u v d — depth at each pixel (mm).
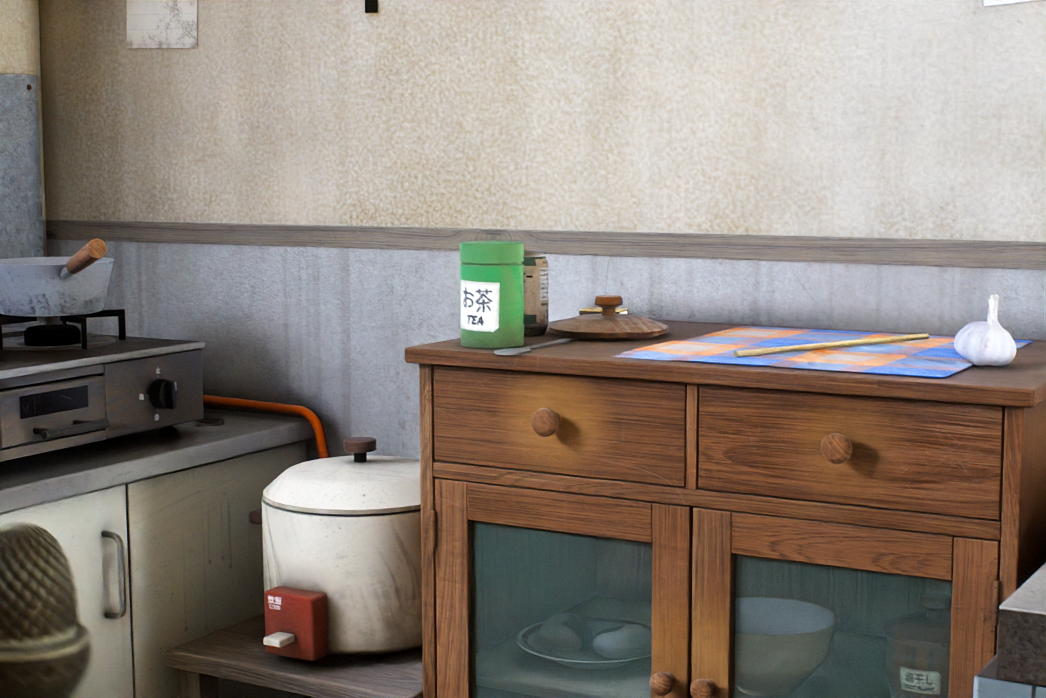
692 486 1748
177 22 2590
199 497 2327
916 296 2035
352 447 2213
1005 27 1945
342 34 2433
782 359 1758
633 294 2234
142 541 2231
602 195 2242
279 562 2161
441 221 2378
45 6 2736
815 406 1669
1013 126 1952
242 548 2415
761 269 2136
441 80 2353
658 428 1762
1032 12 1927
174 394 2286
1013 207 1963
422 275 2406
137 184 2671
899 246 2037
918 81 2005
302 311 2525
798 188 2098
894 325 2053
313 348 2522
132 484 2208
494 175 2325
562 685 1868
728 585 1739
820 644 1826
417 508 2139
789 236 2110
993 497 1585
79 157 2730
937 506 1615
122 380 2240
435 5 2346
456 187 2359
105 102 2688
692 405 1738
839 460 1634
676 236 2190
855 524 1667
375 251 2444
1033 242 1954
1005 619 1308
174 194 2633
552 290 2297
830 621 1694
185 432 2400
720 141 2146
